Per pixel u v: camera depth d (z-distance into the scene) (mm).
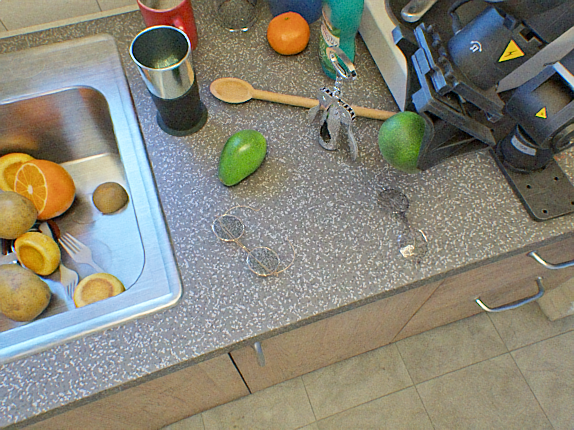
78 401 575
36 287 742
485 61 414
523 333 1501
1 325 771
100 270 801
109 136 873
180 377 838
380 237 655
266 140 729
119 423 1004
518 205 674
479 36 411
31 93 769
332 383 1439
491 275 965
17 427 580
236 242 653
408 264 637
